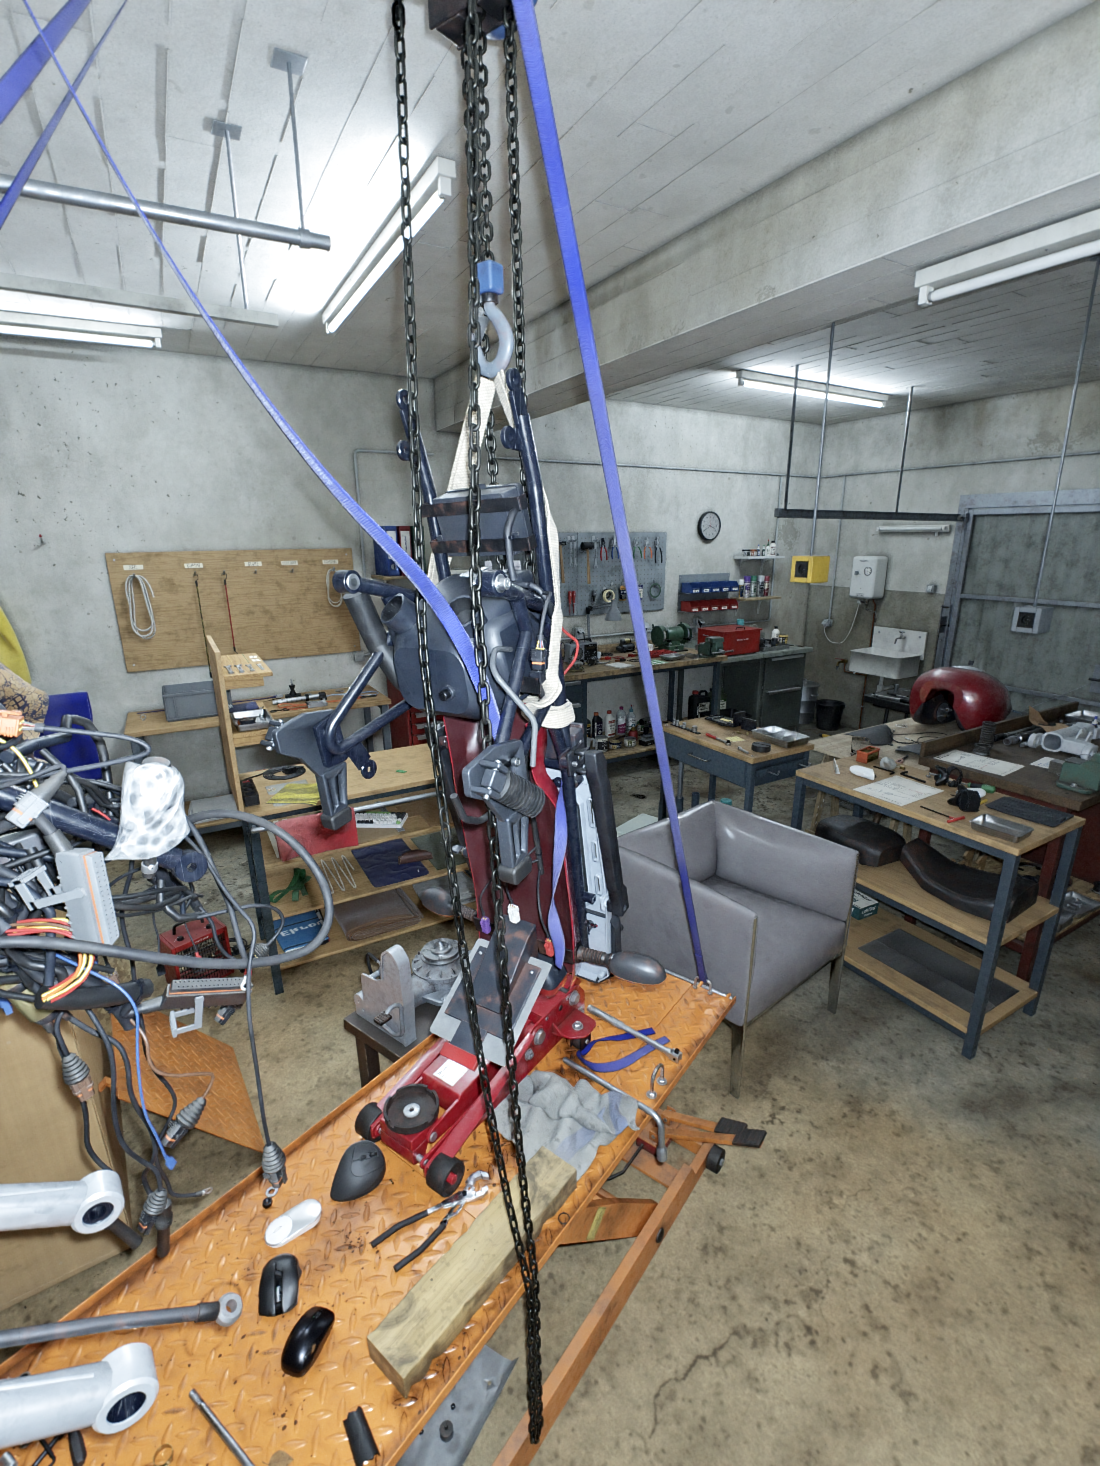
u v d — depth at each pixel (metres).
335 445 4.239
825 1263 1.722
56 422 3.515
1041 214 1.495
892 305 3.048
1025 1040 2.484
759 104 1.617
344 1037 2.542
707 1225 1.826
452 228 2.274
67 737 0.812
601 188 2.016
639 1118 1.527
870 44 1.410
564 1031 1.691
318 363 3.992
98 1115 1.651
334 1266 1.212
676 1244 1.777
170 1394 1.021
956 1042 2.481
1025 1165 1.982
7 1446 0.625
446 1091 1.464
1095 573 4.658
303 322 3.236
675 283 2.394
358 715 4.756
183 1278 1.190
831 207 1.832
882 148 1.685
